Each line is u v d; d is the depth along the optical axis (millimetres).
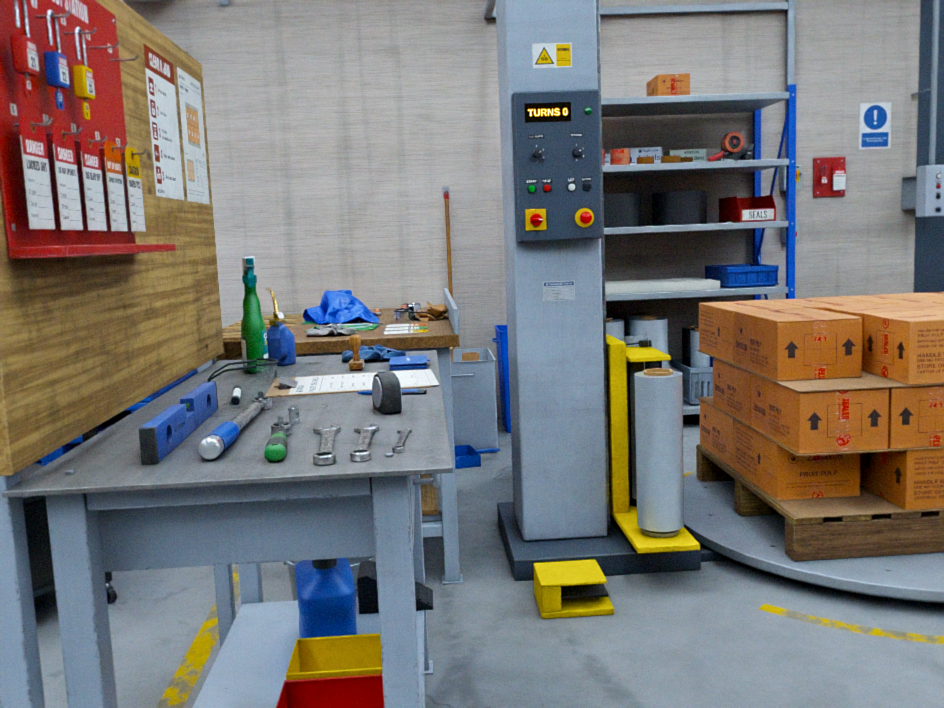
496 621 2623
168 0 5076
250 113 5204
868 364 2969
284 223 5296
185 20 5118
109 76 1512
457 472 4302
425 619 2310
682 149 5375
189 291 1980
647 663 2332
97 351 1408
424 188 5317
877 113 5413
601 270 2972
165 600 2883
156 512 1261
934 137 5222
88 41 1421
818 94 5380
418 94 5245
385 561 1196
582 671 2304
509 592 2832
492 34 5226
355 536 1282
